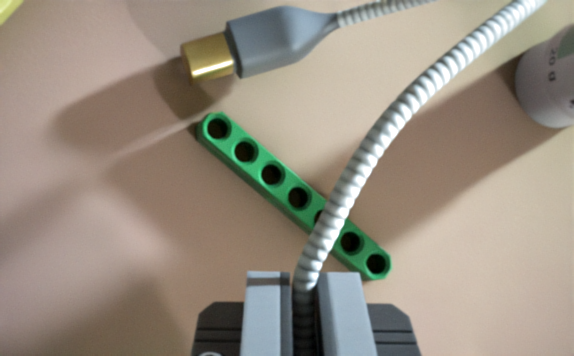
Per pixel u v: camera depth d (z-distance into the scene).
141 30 0.238
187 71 0.235
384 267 0.241
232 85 0.242
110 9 0.236
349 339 0.135
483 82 0.259
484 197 0.256
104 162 0.233
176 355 0.233
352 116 0.249
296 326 0.157
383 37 0.253
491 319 0.254
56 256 0.228
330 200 0.154
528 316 0.256
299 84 0.246
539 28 0.264
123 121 0.235
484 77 0.259
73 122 0.232
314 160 0.246
